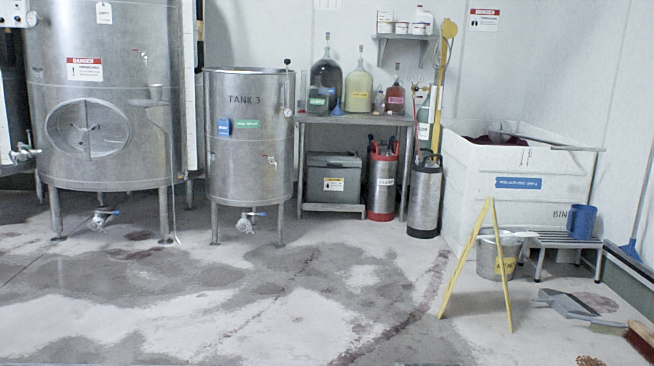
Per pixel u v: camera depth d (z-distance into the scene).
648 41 2.650
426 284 2.866
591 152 3.029
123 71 2.841
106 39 2.769
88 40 2.754
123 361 2.074
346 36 3.990
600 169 3.049
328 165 3.726
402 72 4.080
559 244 2.885
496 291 2.818
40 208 3.836
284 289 2.738
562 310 2.580
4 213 3.698
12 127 3.219
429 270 3.049
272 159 2.991
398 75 3.966
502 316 2.555
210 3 3.892
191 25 2.963
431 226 3.533
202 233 3.478
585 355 2.242
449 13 3.967
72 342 2.187
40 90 2.903
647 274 2.468
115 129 2.984
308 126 4.175
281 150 3.083
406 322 2.461
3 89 3.129
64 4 2.704
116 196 4.199
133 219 3.688
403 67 4.069
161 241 3.278
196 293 2.654
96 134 2.988
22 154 2.944
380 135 4.215
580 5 3.336
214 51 3.990
